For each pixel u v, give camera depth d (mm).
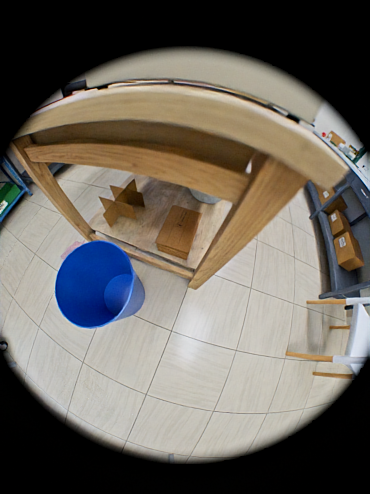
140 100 88
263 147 99
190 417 532
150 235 782
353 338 381
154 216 841
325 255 1178
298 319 856
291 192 149
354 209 1059
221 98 74
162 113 98
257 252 1060
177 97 81
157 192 934
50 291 734
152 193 925
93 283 675
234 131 97
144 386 599
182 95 79
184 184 233
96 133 216
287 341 781
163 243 655
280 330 814
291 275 1011
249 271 981
